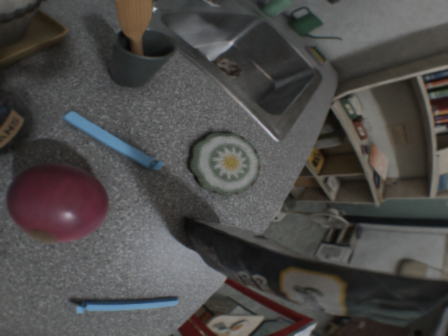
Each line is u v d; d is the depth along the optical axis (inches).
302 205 74.43
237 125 10.23
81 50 5.53
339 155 49.00
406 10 10.69
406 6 10.02
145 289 5.93
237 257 4.41
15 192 2.60
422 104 20.26
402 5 10.28
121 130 6.66
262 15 16.29
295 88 18.56
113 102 6.51
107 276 5.25
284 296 3.35
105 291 4.97
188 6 9.39
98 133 5.82
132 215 6.47
